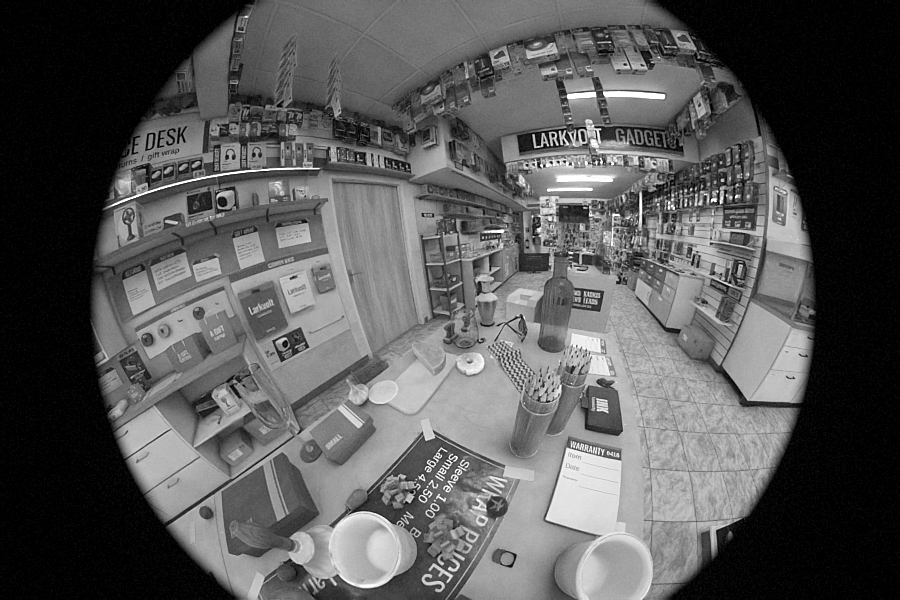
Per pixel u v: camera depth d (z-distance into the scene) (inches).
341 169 51.39
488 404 13.80
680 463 14.51
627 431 8.06
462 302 123.21
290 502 4.26
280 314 42.43
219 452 17.43
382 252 81.13
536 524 4.99
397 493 6.84
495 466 8.82
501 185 118.72
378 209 74.56
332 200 53.39
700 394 25.25
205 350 21.54
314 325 54.76
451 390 15.78
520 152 82.22
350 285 69.62
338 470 8.34
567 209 173.20
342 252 61.60
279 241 40.74
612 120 45.12
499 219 183.91
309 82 22.62
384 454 10.00
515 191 147.28
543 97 43.98
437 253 106.41
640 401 36.14
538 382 7.28
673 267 60.12
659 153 39.80
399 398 14.99
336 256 59.77
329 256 57.34
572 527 4.07
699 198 32.38
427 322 110.64
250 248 33.24
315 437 9.01
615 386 12.11
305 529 3.96
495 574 2.94
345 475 8.09
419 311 105.77
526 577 2.50
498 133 80.11
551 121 61.13
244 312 32.54
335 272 60.48
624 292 118.40
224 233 25.45
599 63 15.19
